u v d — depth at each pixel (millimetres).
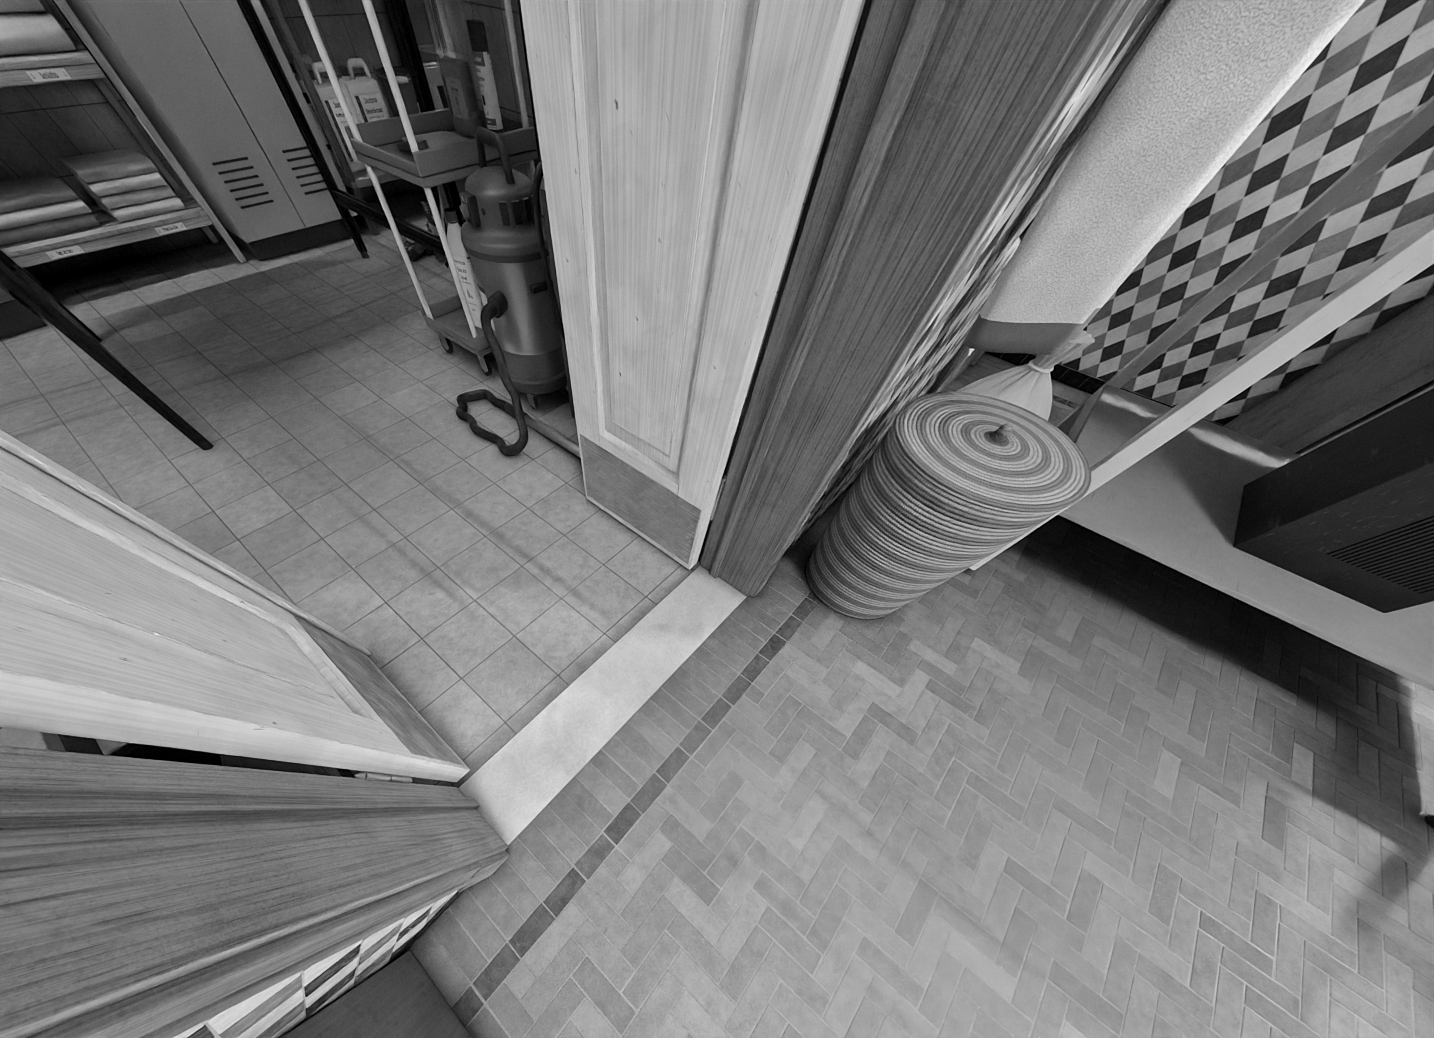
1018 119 309
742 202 429
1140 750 865
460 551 1054
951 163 344
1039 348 570
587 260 606
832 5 306
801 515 729
